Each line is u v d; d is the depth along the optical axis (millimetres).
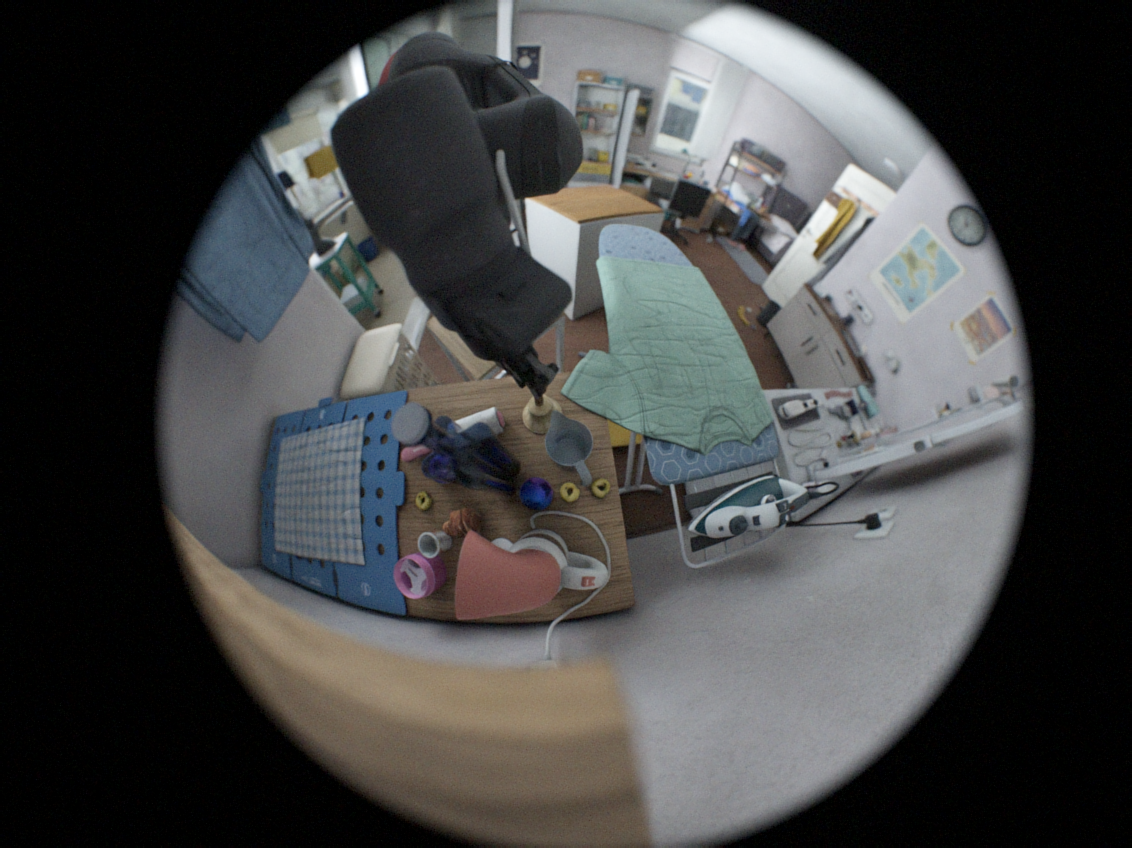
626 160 1824
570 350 1568
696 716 95
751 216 2171
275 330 308
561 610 336
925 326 510
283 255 203
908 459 486
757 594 284
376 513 333
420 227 76
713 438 486
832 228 1104
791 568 316
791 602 216
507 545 363
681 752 60
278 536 223
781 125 1014
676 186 1659
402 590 252
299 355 443
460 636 263
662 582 474
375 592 271
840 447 662
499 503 394
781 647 141
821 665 84
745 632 199
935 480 203
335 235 1196
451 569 333
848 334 1137
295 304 376
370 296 1343
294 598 157
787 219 2435
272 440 303
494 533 372
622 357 536
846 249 1039
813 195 1914
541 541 281
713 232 2926
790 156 1430
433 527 356
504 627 316
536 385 265
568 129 94
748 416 521
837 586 186
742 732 60
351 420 387
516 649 246
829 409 716
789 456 614
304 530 262
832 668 72
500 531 376
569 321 1668
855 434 657
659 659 200
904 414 791
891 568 131
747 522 306
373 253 1784
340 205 1059
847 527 345
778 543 474
